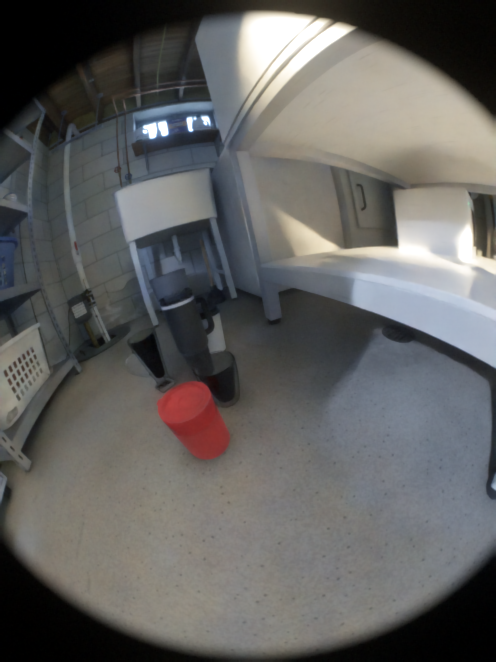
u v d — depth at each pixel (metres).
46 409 0.431
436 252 0.457
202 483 0.232
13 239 0.236
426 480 0.135
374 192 0.928
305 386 0.393
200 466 0.262
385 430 0.242
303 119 0.284
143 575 0.069
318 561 0.099
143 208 0.730
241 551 0.128
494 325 0.079
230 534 0.153
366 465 0.203
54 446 0.272
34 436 0.286
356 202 0.913
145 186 0.675
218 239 0.987
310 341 0.553
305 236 0.950
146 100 0.523
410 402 0.267
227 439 0.282
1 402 0.175
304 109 0.233
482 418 0.146
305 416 0.322
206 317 0.509
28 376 0.350
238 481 0.231
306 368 0.446
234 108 0.257
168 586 0.064
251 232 0.571
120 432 0.342
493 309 0.077
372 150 0.415
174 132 0.803
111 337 1.256
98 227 1.015
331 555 0.102
